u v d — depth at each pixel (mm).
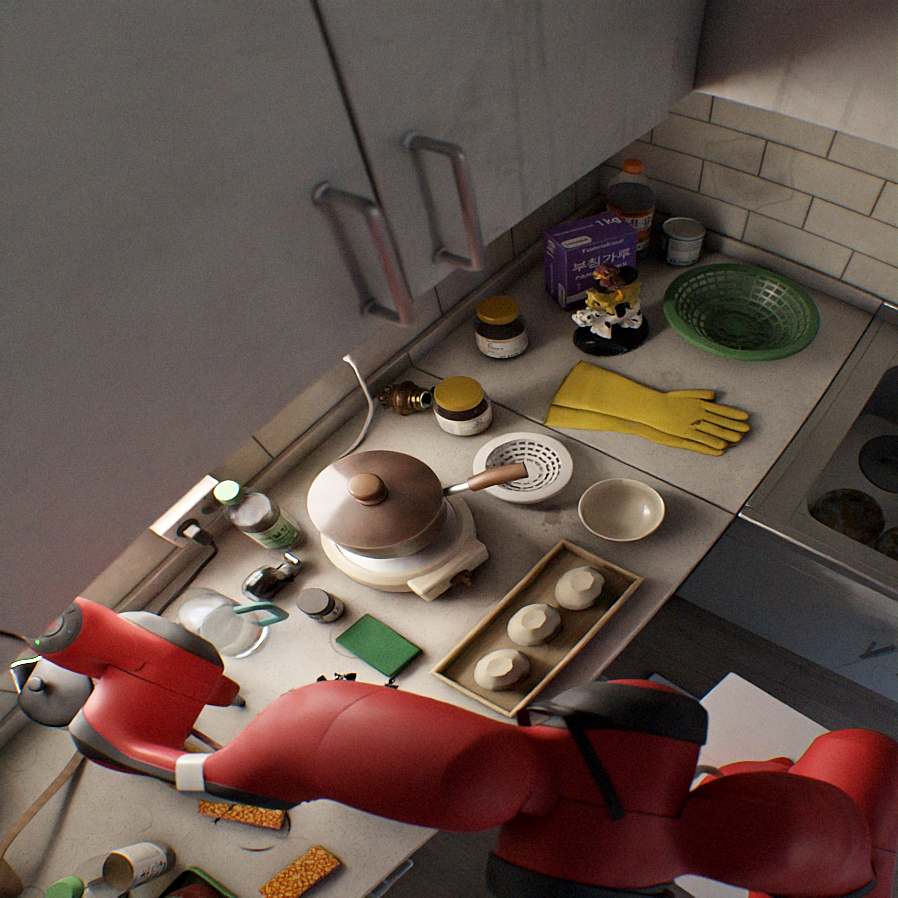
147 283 329
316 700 452
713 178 1166
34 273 271
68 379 327
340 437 1188
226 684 751
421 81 367
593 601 973
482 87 411
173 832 863
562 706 446
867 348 1185
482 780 374
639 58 524
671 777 405
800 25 558
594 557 1009
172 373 386
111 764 527
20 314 279
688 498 1071
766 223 1194
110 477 396
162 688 568
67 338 310
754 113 973
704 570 1446
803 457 1088
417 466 917
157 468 426
